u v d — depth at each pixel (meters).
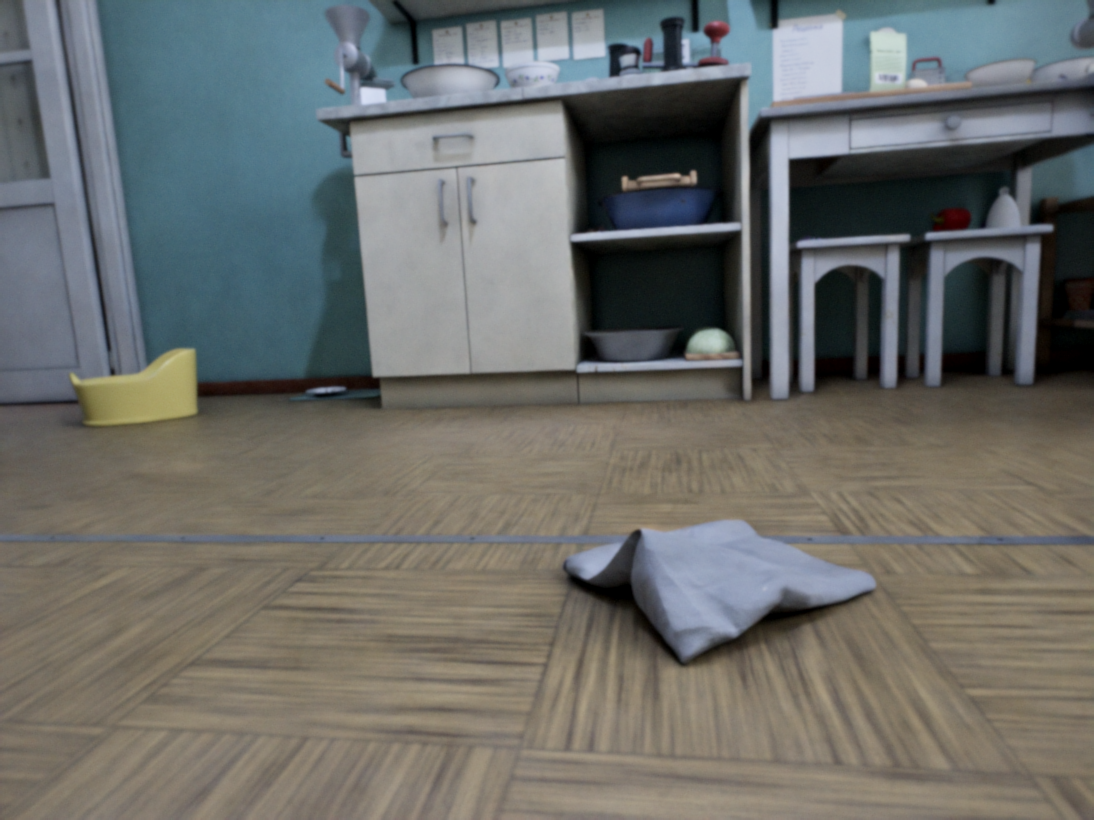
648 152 2.347
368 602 0.686
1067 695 0.472
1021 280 1.849
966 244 1.856
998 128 1.676
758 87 2.262
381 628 0.628
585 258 2.287
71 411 2.462
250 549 0.865
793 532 0.821
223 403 2.456
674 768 0.420
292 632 0.629
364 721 0.485
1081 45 1.652
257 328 2.672
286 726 0.484
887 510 0.883
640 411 1.779
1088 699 0.466
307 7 2.451
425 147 1.894
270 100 2.524
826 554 0.747
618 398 1.971
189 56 2.546
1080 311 2.005
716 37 1.773
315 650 0.593
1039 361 2.206
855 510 0.890
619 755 0.434
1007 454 1.135
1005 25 2.126
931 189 2.229
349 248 2.564
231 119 2.558
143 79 2.587
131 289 2.700
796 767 0.415
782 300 1.814
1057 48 2.114
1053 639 0.546
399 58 2.428
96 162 2.604
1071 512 0.838
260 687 0.538
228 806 0.407
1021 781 0.393
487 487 1.104
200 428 1.895
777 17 2.216
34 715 0.516
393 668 0.556
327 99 2.490
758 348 2.313
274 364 2.684
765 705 0.479
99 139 2.588
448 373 1.984
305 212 2.569
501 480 1.144
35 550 0.907
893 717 0.458
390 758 0.443
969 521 0.826
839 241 1.874
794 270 2.063
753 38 2.242
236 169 2.585
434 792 0.410
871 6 2.175
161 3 2.531
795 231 2.313
